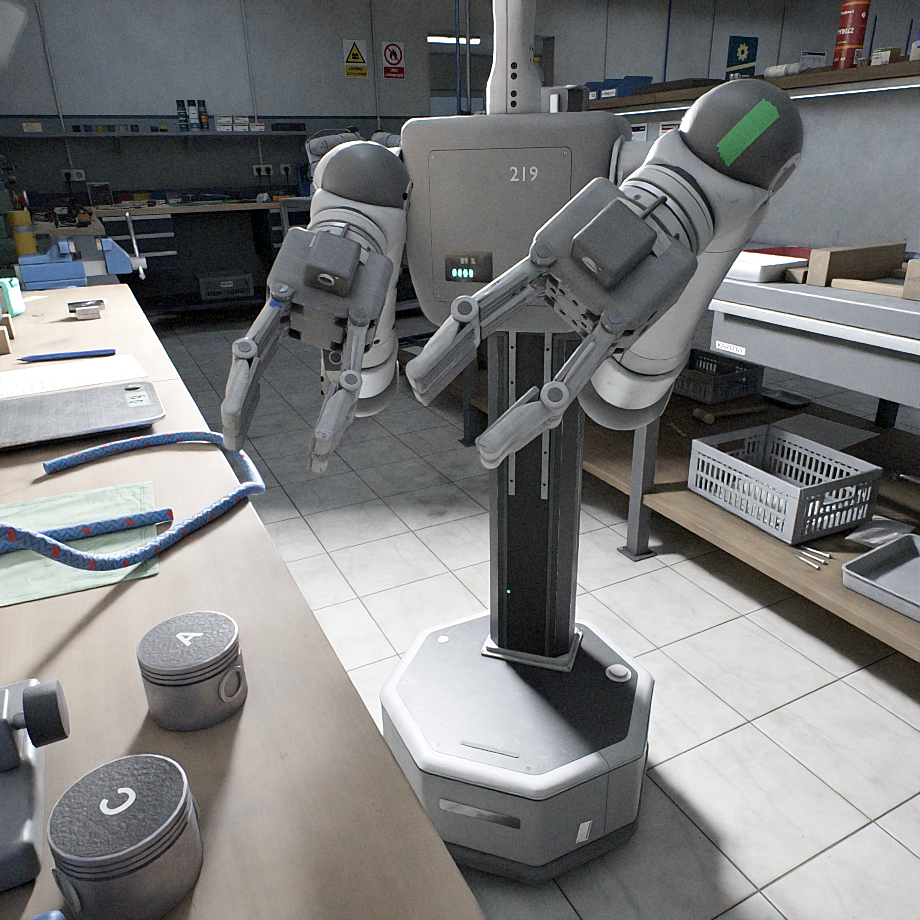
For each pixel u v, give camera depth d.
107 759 0.362
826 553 1.858
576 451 1.249
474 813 1.197
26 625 0.470
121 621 0.472
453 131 0.910
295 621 0.467
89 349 1.176
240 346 0.470
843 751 1.533
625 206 0.390
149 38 5.330
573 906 1.230
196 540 0.571
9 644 0.451
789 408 2.910
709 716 1.637
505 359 1.203
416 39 6.187
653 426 2.126
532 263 0.417
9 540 0.430
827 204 2.104
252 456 3.146
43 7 4.997
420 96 6.363
